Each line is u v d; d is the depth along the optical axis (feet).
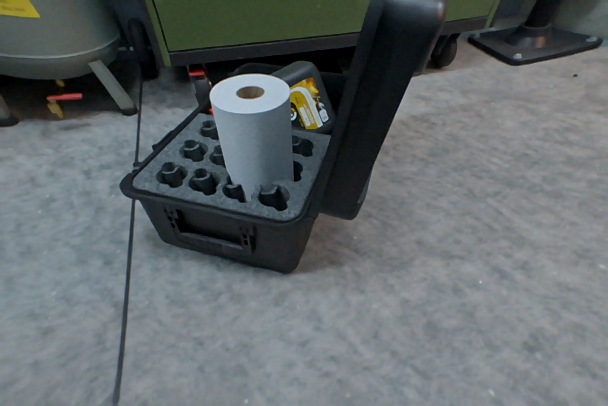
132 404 1.630
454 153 3.039
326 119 2.793
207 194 2.072
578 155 3.018
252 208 1.799
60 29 2.825
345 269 2.159
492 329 1.896
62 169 2.840
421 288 2.070
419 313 1.955
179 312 1.948
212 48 3.126
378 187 2.714
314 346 1.816
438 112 3.539
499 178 2.801
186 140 2.239
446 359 1.778
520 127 3.341
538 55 4.343
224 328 1.883
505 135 3.243
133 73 4.130
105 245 2.285
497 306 1.993
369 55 1.059
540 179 2.795
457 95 3.799
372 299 2.013
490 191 2.689
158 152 2.132
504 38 4.739
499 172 2.855
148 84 3.935
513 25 5.323
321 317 1.931
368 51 1.019
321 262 2.195
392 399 1.644
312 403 1.628
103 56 3.151
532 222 2.461
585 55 4.424
